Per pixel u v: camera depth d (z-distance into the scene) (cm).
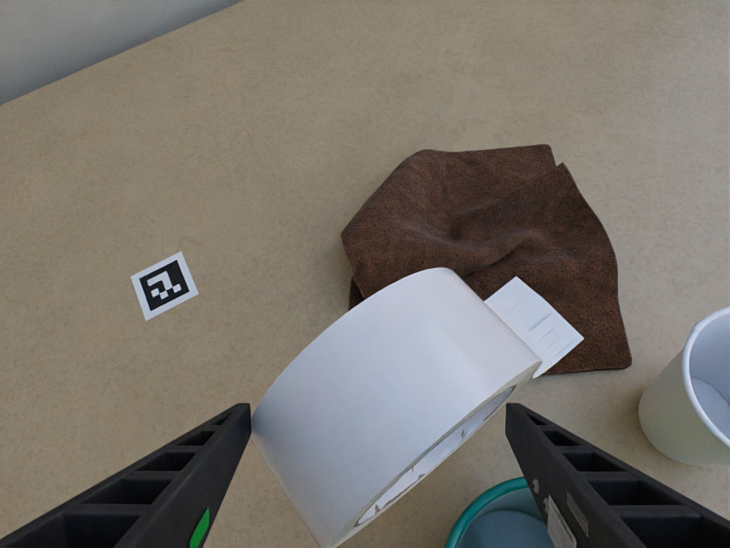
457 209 39.8
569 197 37.1
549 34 47.8
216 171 44.4
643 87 43.9
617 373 33.3
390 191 37.9
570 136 42.3
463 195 40.3
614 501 10.6
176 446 12.4
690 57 44.8
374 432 13.4
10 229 43.8
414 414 13.3
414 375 13.8
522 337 23.6
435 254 35.2
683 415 25.3
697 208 38.1
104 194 44.5
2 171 47.0
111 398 36.1
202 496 11.5
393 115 45.3
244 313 38.0
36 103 50.7
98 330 38.6
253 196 42.8
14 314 40.0
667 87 43.6
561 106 43.8
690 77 43.8
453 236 38.4
